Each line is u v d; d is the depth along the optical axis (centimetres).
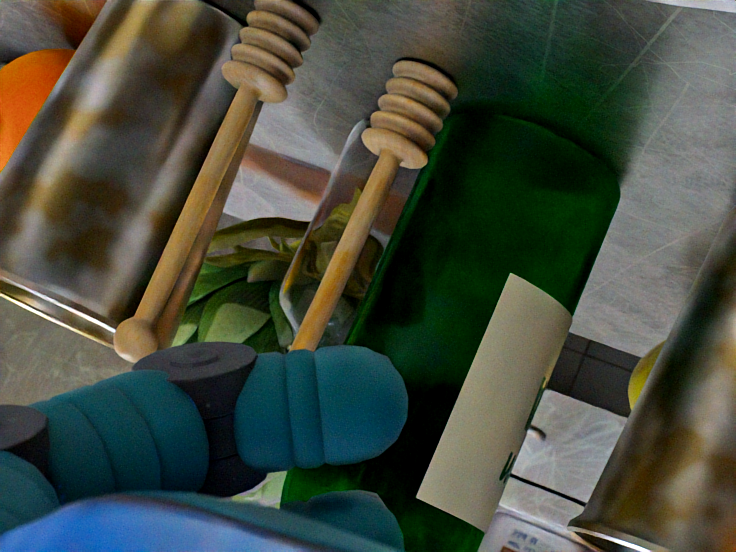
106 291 37.5
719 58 29.4
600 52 31.7
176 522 7.3
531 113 37.4
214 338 49.0
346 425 14.7
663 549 32.1
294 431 14.7
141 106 38.7
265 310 49.7
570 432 173.7
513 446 37.0
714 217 39.0
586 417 173.7
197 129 39.3
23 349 194.4
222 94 39.9
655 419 34.5
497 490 36.9
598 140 37.1
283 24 36.7
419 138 37.0
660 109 33.4
